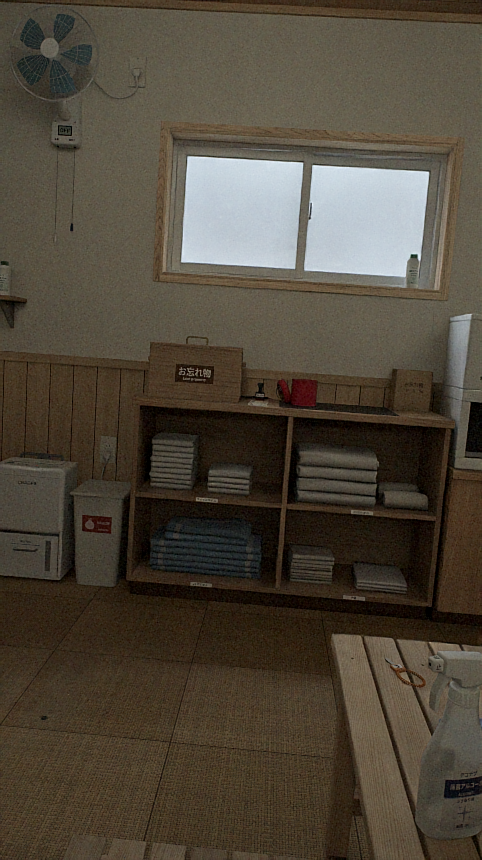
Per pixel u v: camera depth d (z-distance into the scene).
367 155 2.964
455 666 0.860
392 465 2.999
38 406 3.068
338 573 2.929
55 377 3.048
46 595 2.699
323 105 2.843
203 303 2.971
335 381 2.972
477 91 2.803
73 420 3.067
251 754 1.747
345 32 2.804
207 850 1.357
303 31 2.813
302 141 2.889
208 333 2.985
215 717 1.907
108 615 2.547
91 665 2.155
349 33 2.804
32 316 3.021
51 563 2.830
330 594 2.684
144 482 2.863
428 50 2.794
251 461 3.033
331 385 2.982
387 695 1.243
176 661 2.222
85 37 2.865
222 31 2.831
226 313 2.970
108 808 1.511
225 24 2.827
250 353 2.986
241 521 2.947
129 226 2.949
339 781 1.393
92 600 2.679
